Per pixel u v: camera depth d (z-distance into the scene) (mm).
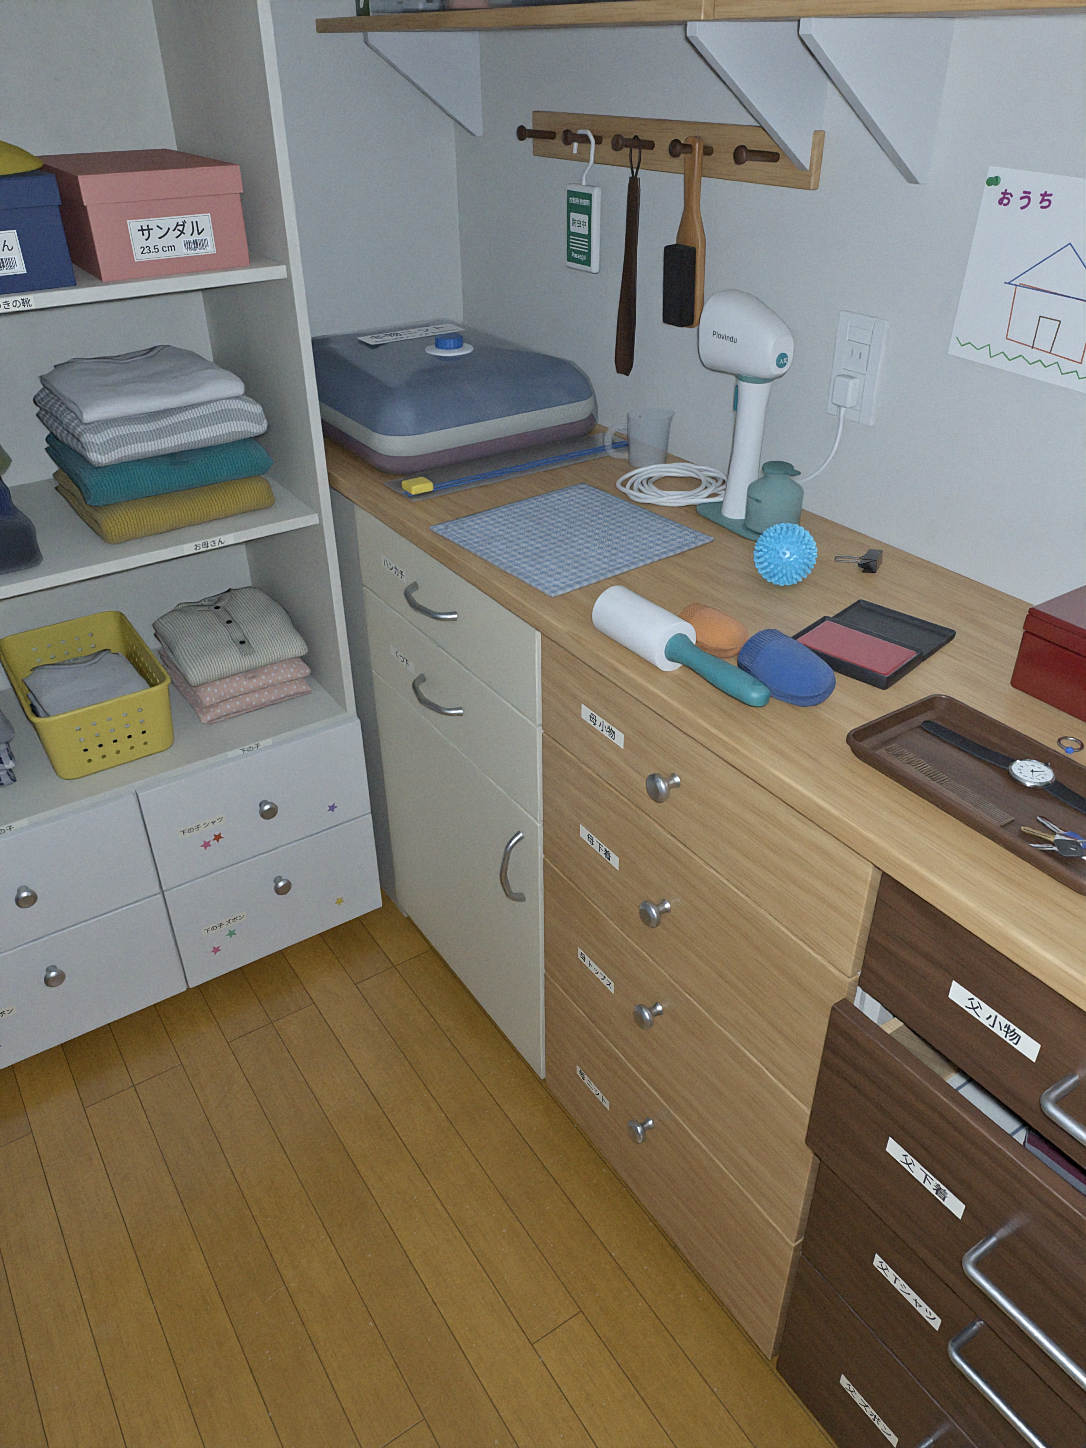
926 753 902
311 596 1679
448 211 1855
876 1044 859
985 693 991
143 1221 1469
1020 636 1083
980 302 1091
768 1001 1024
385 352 1606
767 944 996
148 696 1549
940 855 796
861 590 1178
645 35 1367
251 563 1905
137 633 1689
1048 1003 736
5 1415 1263
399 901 1919
